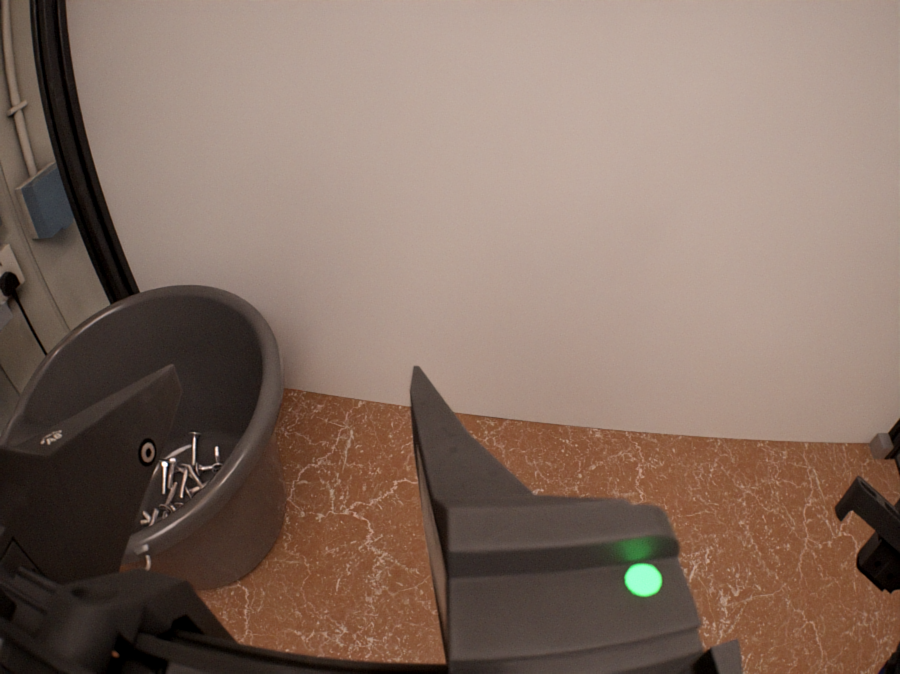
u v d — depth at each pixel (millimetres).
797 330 467
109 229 511
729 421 598
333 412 667
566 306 511
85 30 315
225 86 379
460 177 426
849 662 317
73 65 347
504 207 441
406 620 453
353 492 573
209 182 462
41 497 68
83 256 762
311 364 648
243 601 453
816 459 579
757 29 261
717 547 498
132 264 567
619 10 289
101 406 96
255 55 355
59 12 277
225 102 392
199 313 497
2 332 552
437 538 66
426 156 416
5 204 509
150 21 321
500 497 68
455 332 564
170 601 51
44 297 662
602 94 346
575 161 395
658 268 455
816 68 262
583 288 490
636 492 569
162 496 539
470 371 606
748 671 363
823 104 283
